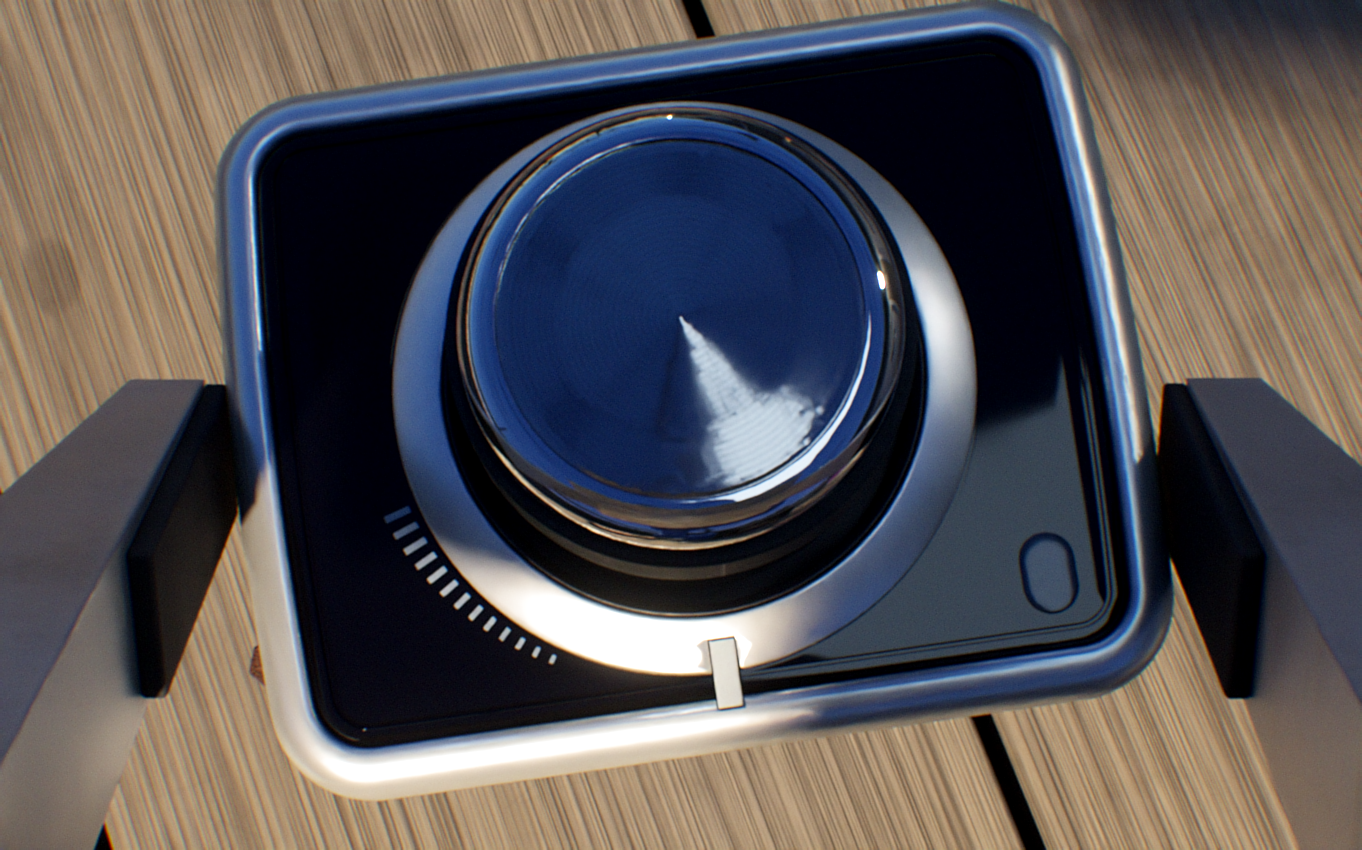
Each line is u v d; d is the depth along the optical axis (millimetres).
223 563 522
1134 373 200
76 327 534
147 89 550
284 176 205
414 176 204
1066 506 198
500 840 509
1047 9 571
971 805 518
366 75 555
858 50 206
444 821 510
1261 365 551
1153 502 198
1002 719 527
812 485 176
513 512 203
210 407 202
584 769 197
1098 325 200
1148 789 522
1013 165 204
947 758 520
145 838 505
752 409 177
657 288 179
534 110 205
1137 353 201
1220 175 563
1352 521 178
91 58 551
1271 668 175
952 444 198
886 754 520
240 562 522
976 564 197
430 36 558
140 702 182
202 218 543
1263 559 177
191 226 542
